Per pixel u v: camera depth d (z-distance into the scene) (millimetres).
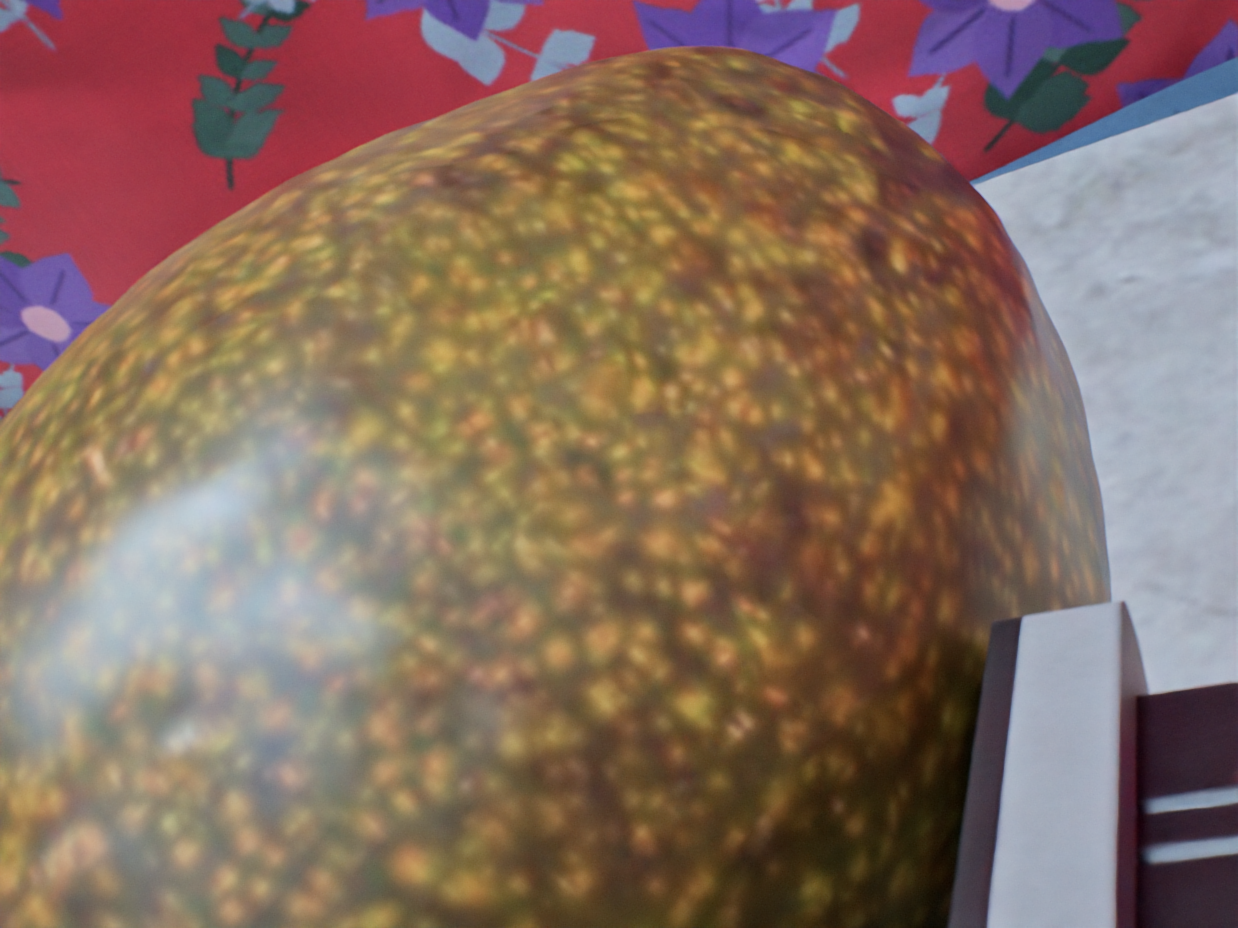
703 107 136
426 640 104
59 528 112
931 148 149
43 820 105
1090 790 95
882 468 116
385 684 103
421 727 103
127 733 105
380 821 102
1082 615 111
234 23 457
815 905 107
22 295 507
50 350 522
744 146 132
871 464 116
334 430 110
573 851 102
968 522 118
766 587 109
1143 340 420
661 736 104
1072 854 91
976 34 448
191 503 108
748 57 148
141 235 486
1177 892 93
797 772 107
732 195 127
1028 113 463
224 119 470
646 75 139
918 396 120
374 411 110
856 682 110
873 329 122
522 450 110
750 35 446
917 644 113
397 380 112
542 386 112
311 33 462
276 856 102
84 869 103
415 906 101
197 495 109
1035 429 128
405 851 101
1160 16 453
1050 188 460
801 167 133
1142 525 391
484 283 116
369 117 478
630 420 112
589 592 106
